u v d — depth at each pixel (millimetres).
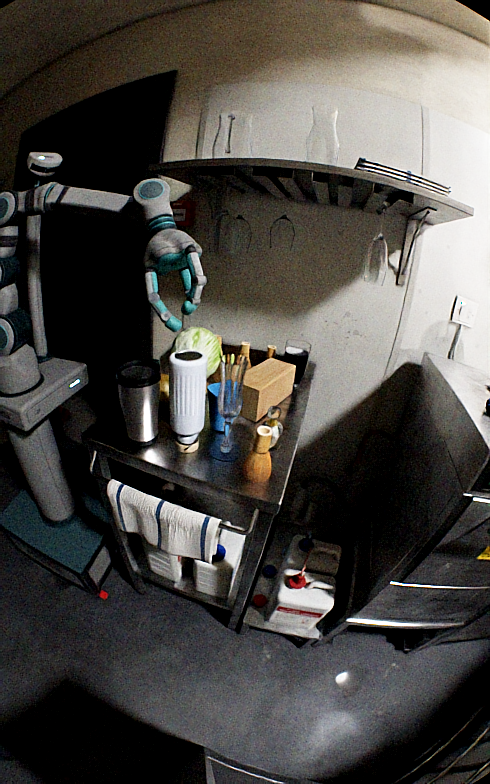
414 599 574
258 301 948
